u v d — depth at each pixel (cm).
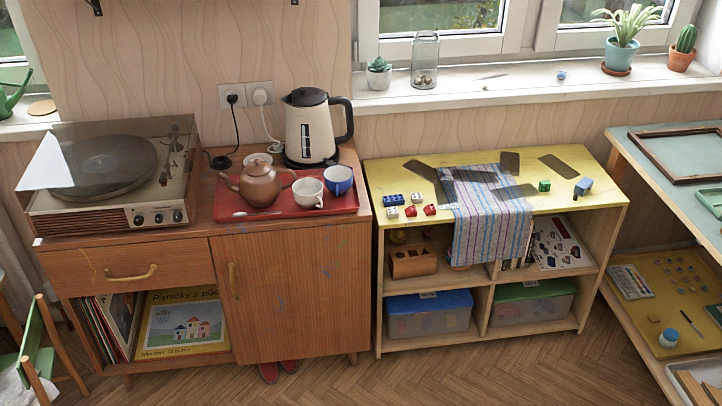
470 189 181.9
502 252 181.9
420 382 201.2
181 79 170.8
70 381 201.1
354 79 194.6
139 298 206.2
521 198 178.2
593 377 202.4
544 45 200.8
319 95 164.8
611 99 197.3
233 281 159.4
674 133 186.9
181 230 151.8
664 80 194.4
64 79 165.5
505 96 185.4
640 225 238.5
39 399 157.9
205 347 191.5
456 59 201.7
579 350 211.7
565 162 194.7
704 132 188.3
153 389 198.8
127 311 192.4
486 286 197.9
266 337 182.0
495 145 202.4
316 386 200.0
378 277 182.6
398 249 192.6
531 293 207.2
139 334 195.7
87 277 156.2
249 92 175.6
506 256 183.4
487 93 186.5
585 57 208.6
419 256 189.9
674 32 204.8
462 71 199.5
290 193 164.4
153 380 201.7
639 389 198.3
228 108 177.9
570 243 206.6
